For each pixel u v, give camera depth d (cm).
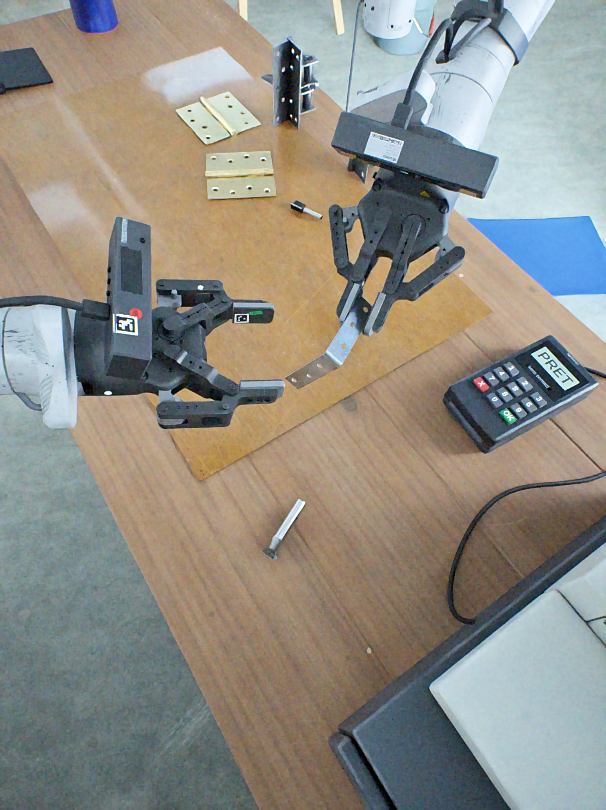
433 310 70.3
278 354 66.3
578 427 62.6
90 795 117.7
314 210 78.8
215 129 86.6
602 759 35.7
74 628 133.6
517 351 62.9
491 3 43.1
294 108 85.8
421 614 52.2
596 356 67.6
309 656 50.1
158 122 87.8
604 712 37.0
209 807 117.2
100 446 59.9
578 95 248.8
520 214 210.0
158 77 93.7
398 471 59.4
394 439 61.3
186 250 74.3
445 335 68.4
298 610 52.0
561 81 253.9
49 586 138.3
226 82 93.6
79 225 76.0
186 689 127.8
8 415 161.7
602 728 36.5
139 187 80.2
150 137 85.9
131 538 55.0
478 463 60.1
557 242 202.6
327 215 78.4
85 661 130.2
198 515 56.3
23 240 74.7
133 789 118.4
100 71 94.4
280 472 58.9
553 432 62.2
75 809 116.5
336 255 48.2
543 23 278.3
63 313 37.0
